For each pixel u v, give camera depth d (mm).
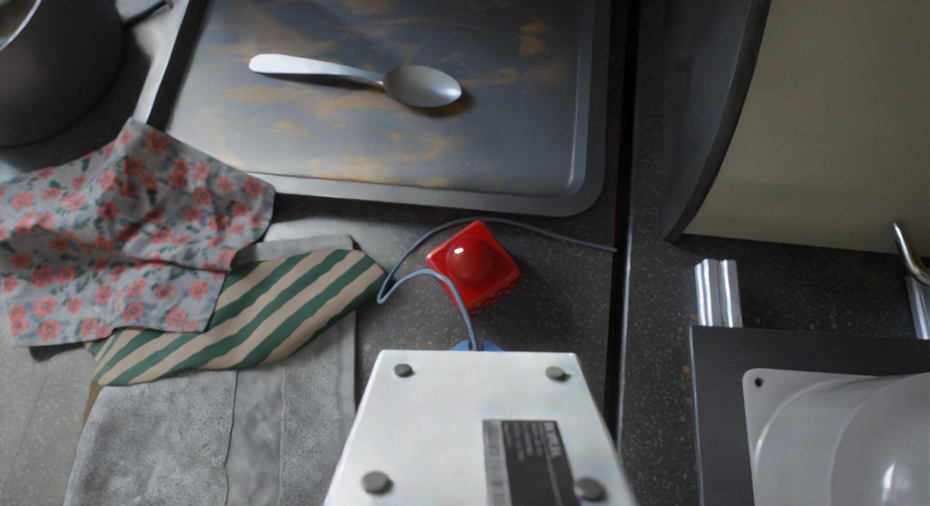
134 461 335
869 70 258
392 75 427
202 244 396
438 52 441
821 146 281
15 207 402
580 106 402
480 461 121
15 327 390
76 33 429
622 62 422
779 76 266
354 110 431
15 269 405
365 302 370
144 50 484
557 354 170
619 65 421
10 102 414
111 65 469
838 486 225
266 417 342
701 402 310
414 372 160
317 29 464
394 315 375
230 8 484
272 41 465
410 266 386
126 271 401
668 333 350
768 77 267
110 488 328
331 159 419
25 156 460
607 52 403
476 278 328
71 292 407
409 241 392
